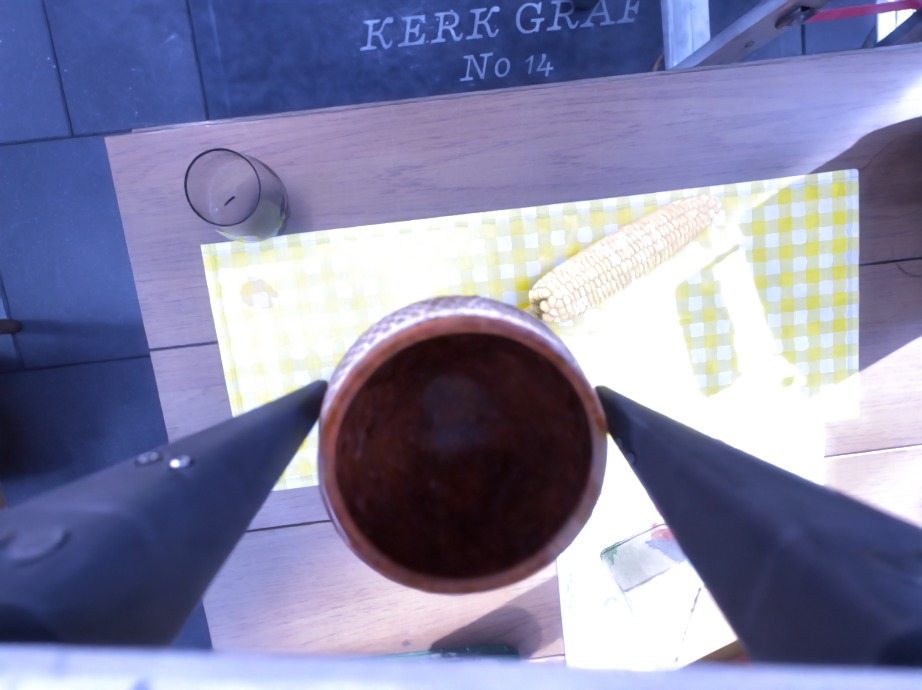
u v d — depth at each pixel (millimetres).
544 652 357
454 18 990
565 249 315
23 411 1070
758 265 322
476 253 313
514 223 312
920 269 327
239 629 345
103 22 967
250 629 345
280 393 321
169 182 301
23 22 961
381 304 316
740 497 53
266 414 80
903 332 333
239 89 993
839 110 310
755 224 318
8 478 1090
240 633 345
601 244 282
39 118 987
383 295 315
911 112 312
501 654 349
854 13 657
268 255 308
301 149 301
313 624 347
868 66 307
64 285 1035
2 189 1003
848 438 342
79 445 1086
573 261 281
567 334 323
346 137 301
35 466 1088
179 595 52
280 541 337
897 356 335
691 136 309
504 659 339
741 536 51
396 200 308
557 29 1001
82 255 1028
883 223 322
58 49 971
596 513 343
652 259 277
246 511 68
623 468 339
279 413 82
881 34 750
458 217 310
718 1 1005
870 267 326
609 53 1011
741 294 324
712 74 304
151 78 985
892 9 660
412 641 352
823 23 1020
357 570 342
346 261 311
